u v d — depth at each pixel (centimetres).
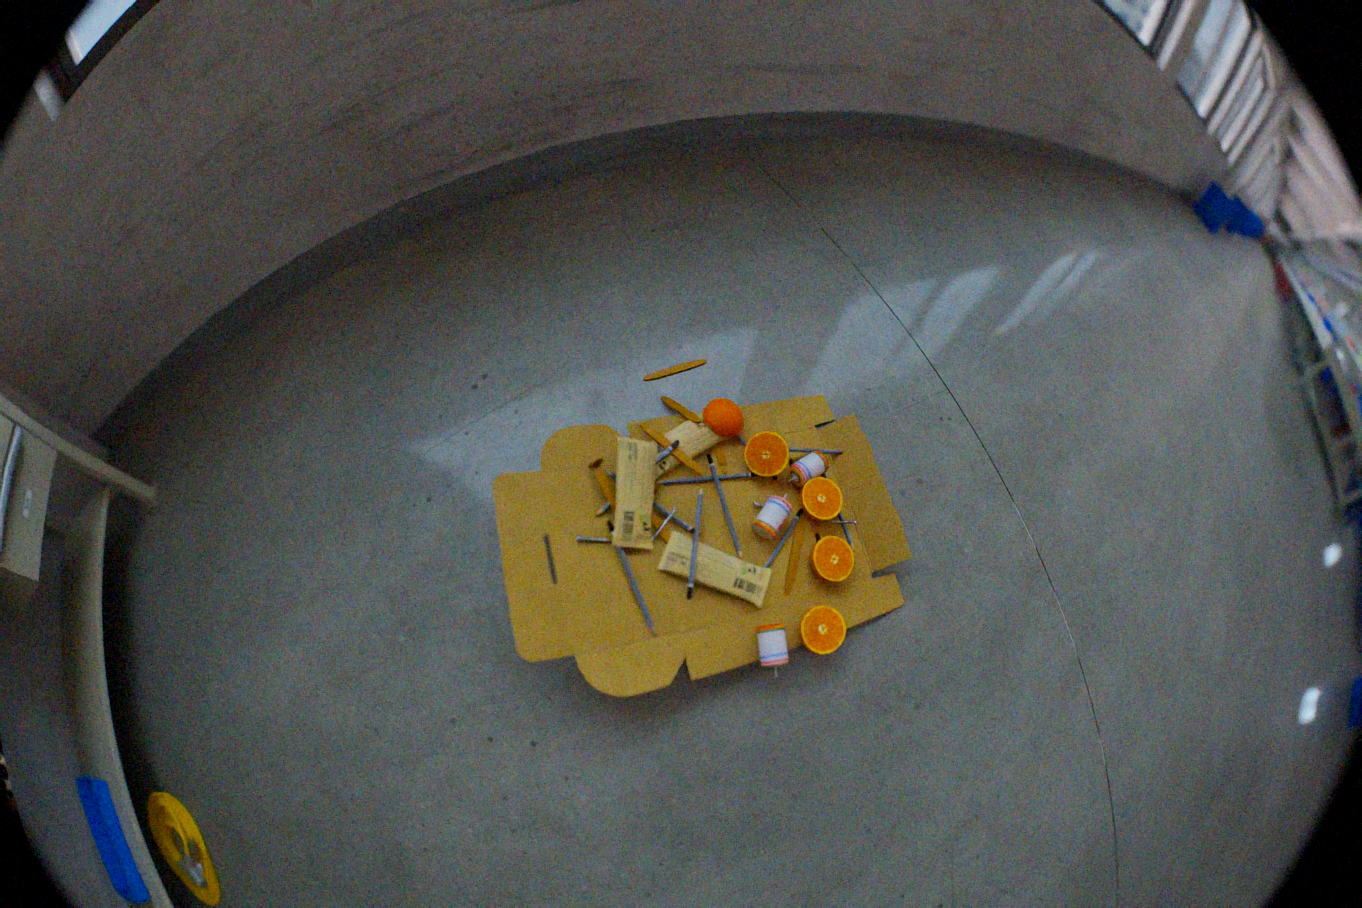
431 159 82.7
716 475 66.6
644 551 61.0
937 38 80.1
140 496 64.4
